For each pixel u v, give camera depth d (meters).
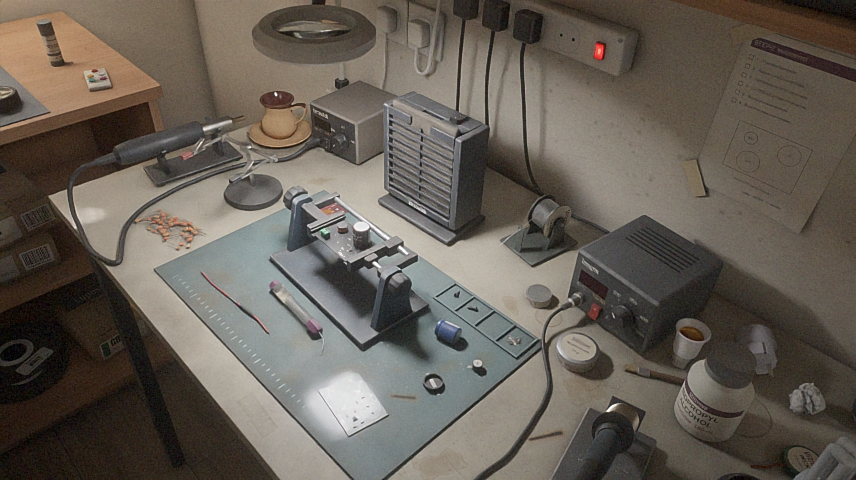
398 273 0.744
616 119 0.905
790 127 0.736
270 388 0.719
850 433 0.703
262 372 0.736
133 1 1.635
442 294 0.849
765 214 0.800
